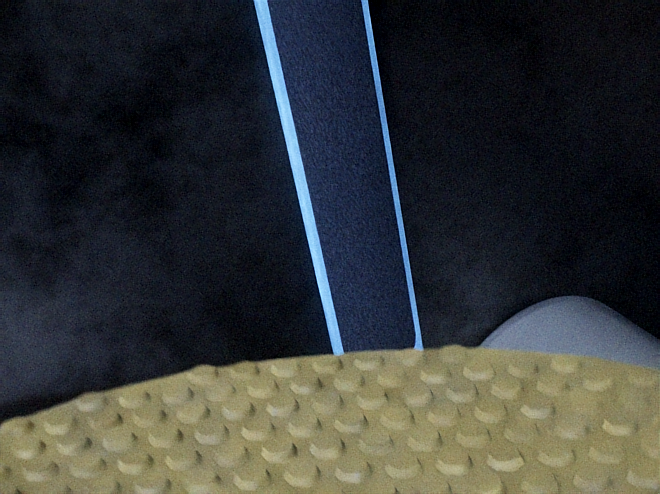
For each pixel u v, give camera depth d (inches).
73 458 3.84
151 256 9.96
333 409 3.99
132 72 9.00
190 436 3.92
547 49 10.73
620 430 3.67
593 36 10.89
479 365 4.18
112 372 10.42
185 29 9.01
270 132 9.85
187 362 10.74
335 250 10.62
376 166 10.33
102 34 8.74
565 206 11.90
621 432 3.67
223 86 9.42
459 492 3.43
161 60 9.06
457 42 10.23
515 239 11.82
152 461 3.77
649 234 12.71
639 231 12.61
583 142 11.54
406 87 10.24
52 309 9.79
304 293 10.94
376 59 9.78
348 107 9.87
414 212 11.03
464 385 4.04
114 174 9.39
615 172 11.97
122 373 10.47
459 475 3.52
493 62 10.52
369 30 9.59
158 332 10.41
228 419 4.01
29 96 8.73
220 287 10.46
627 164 11.99
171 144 9.48
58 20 8.53
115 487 3.59
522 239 11.87
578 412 3.82
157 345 10.48
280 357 11.22
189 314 10.46
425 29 10.01
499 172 11.25
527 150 11.27
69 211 9.38
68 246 9.55
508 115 10.93
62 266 9.62
